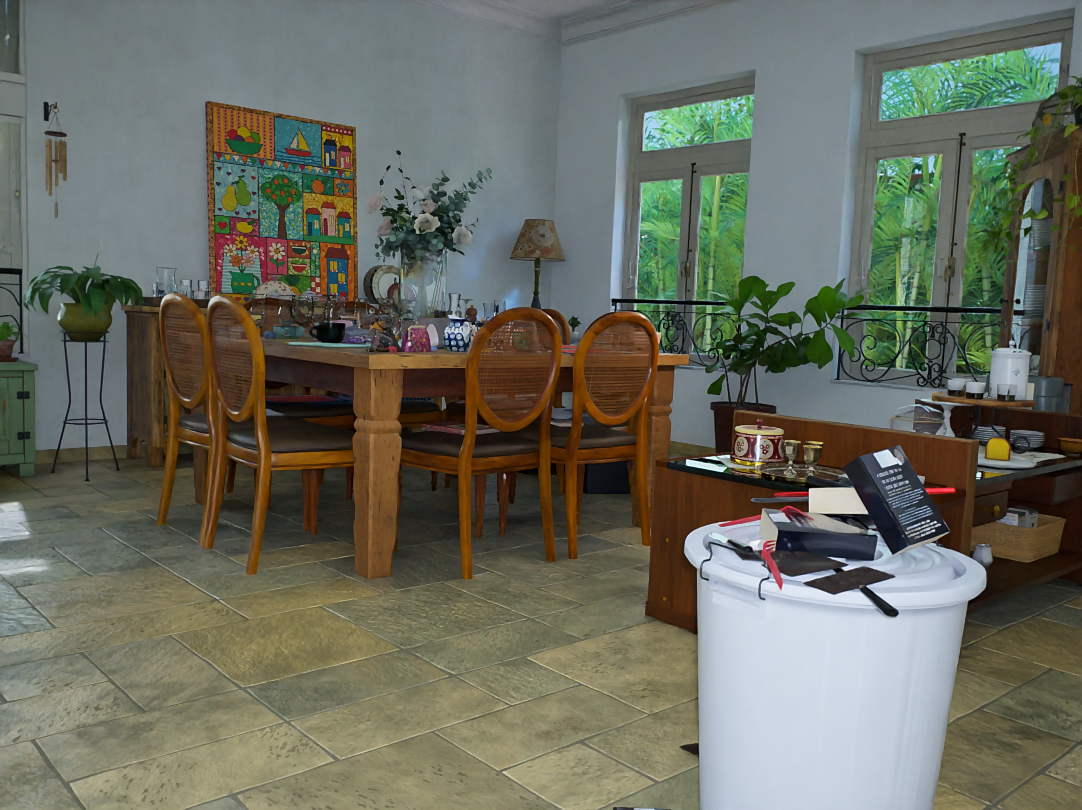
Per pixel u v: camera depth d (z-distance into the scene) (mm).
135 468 5244
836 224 5736
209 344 3551
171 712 2197
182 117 5602
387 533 3337
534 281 7197
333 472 5368
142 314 5262
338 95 6247
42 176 5147
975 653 2814
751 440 2889
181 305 3661
